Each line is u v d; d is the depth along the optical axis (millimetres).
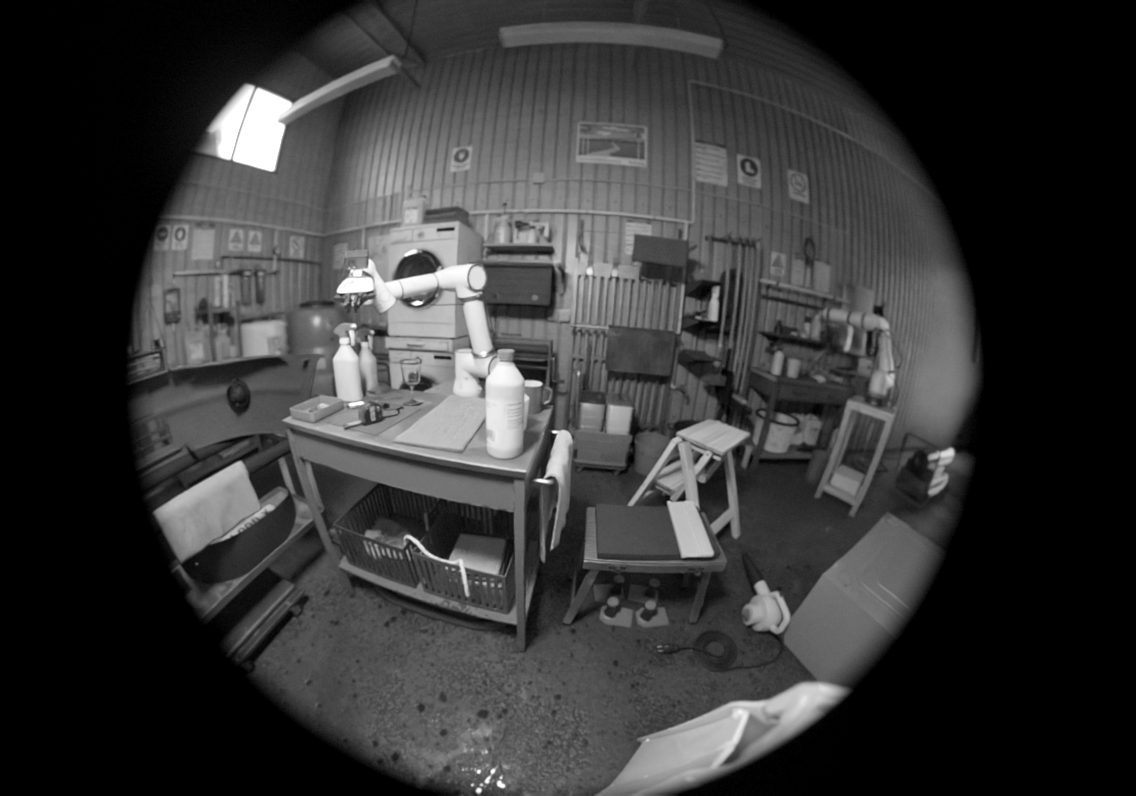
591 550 869
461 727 508
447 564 782
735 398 2104
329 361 2293
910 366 1983
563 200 2192
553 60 1819
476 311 1209
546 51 1792
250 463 668
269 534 714
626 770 324
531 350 2202
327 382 2307
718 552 796
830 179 1734
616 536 898
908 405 2091
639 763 302
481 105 2017
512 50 1812
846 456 2132
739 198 1985
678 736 267
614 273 2204
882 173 1532
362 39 1294
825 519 1433
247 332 1587
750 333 2023
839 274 1965
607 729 532
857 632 439
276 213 1828
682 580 1099
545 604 1056
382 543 808
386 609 903
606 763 410
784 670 598
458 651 794
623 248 2234
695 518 943
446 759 384
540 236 2291
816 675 500
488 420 641
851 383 1921
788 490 1833
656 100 1837
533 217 2256
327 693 469
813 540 1275
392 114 2092
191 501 413
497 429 631
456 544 1008
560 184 2159
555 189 2182
